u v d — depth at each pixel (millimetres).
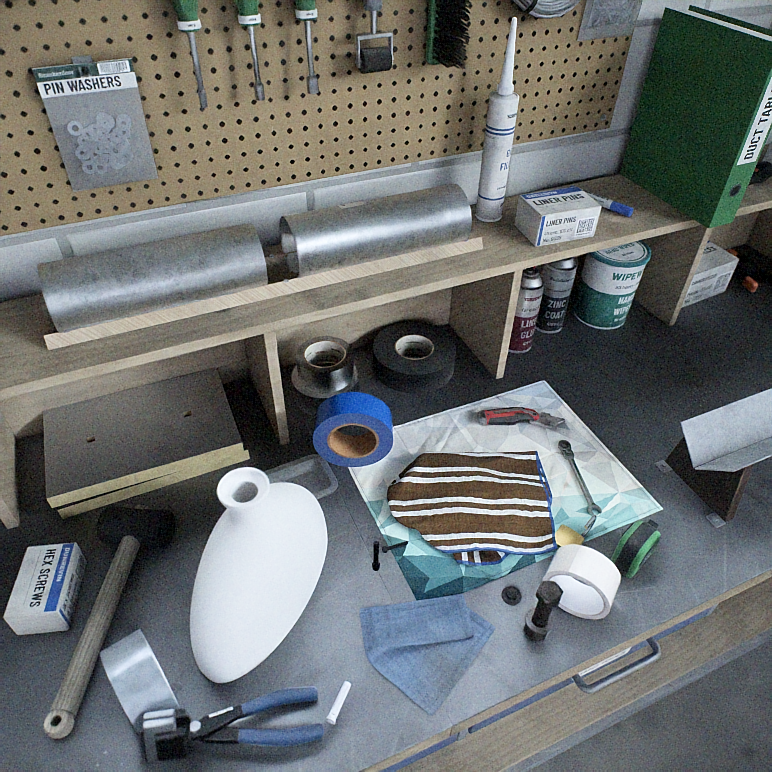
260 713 787
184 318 938
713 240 1585
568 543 953
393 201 1009
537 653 847
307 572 852
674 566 947
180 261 894
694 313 1421
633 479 1067
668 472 1081
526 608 895
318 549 880
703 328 1380
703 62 1074
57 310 849
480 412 1154
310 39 885
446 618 872
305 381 1140
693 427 997
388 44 939
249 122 954
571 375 1261
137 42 829
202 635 752
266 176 1019
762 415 1041
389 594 908
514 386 1235
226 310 954
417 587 915
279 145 995
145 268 880
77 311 861
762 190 1278
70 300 851
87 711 786
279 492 815
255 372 1157
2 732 766
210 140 947
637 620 883
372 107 1019
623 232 1143
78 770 737
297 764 746
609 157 1317
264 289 971
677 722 1580
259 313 949
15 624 834
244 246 923
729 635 1564
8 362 860
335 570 935
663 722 1580
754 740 1551
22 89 810
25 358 867
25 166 867
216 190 999
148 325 920
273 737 737
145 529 925
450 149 1128
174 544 964
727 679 1660
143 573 927
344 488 1047
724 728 1571
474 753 1363
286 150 1005
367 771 757
